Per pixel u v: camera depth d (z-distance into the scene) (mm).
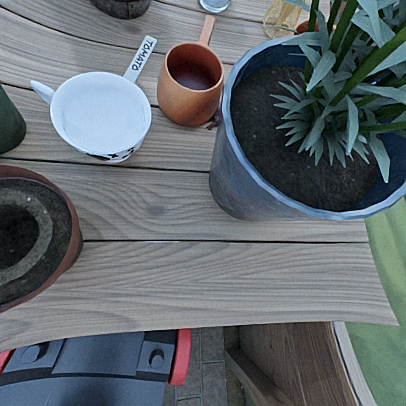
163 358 742
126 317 257
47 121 302
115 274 267
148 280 271
